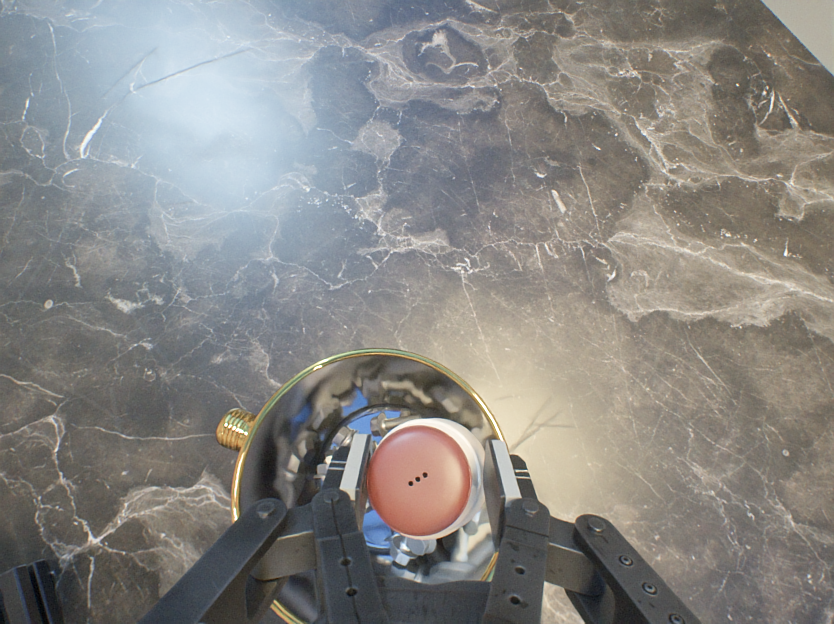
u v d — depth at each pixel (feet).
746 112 2.123
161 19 2.220
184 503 1.626
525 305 1.848
